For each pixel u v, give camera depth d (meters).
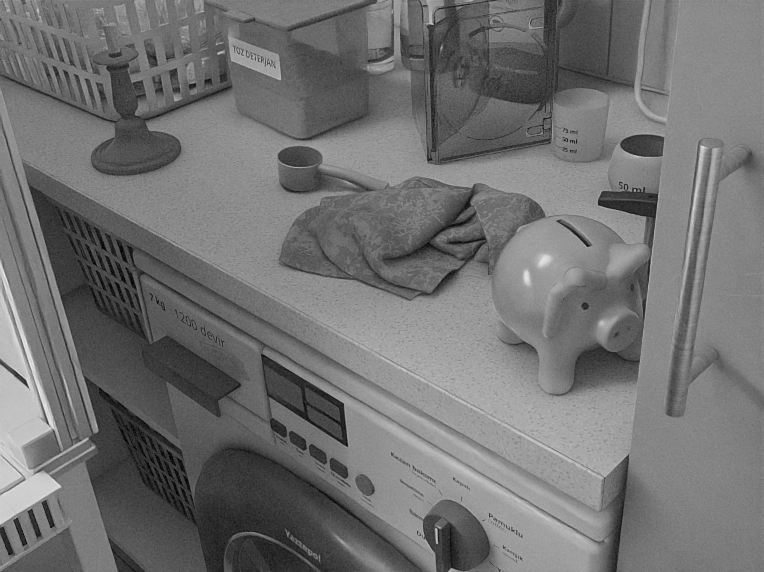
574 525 0.698
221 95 1.251
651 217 0.703
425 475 0.805
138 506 1.735
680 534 0.643
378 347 0.774
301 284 0.859
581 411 0.696
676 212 0.535
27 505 0.766
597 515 0.684
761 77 0.466
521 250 0.707
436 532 0.770
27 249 0.720
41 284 0.739
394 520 0.876
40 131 1.185
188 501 1.733
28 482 0.788
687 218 0.531
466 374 0.739
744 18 0.460
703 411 0.583
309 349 0.870
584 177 1.001
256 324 0.911
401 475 0.834
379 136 1.116
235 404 1.012
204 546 1.148
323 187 1.016
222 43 1.229
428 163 1.049
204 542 1.142
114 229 1.016
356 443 0.865
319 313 0.819
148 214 0.987
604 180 0.993
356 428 0.853
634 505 0.663
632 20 1.163
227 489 1.024
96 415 1.753
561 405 0.702
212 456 1.072
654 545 0.666
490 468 0.741
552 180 0.999
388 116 1.163
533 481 0.717
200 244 0.930
